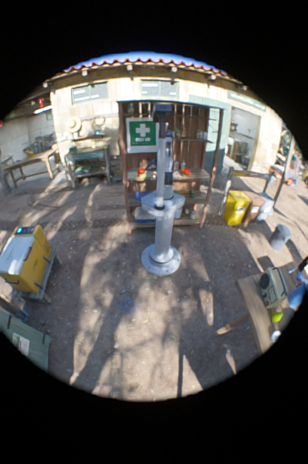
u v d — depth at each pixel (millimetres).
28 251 1251
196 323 1325
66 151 3418
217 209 2776
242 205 2133
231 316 1323
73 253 2055
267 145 3476
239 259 1887
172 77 2409
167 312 1444
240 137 5183
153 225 2247
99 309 1472
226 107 2775
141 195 2038
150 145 1682
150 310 1470
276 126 2981
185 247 2105
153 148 1709
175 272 1814
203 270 1810
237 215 2273
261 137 3333
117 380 905
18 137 6089
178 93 2748
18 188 4004
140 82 2538
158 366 1020
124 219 2594
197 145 1854
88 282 1721
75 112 2808
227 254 1970
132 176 1819
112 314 1436
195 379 871
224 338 1152
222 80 2331
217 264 1860
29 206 3076
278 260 1783
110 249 2108
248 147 4869
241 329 1185
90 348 1142
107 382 880
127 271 1842
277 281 671
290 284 764
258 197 2092
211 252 2017
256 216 2412
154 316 1417
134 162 1973
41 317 1323
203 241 2176
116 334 1274
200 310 1428
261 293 774
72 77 2161
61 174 4415
